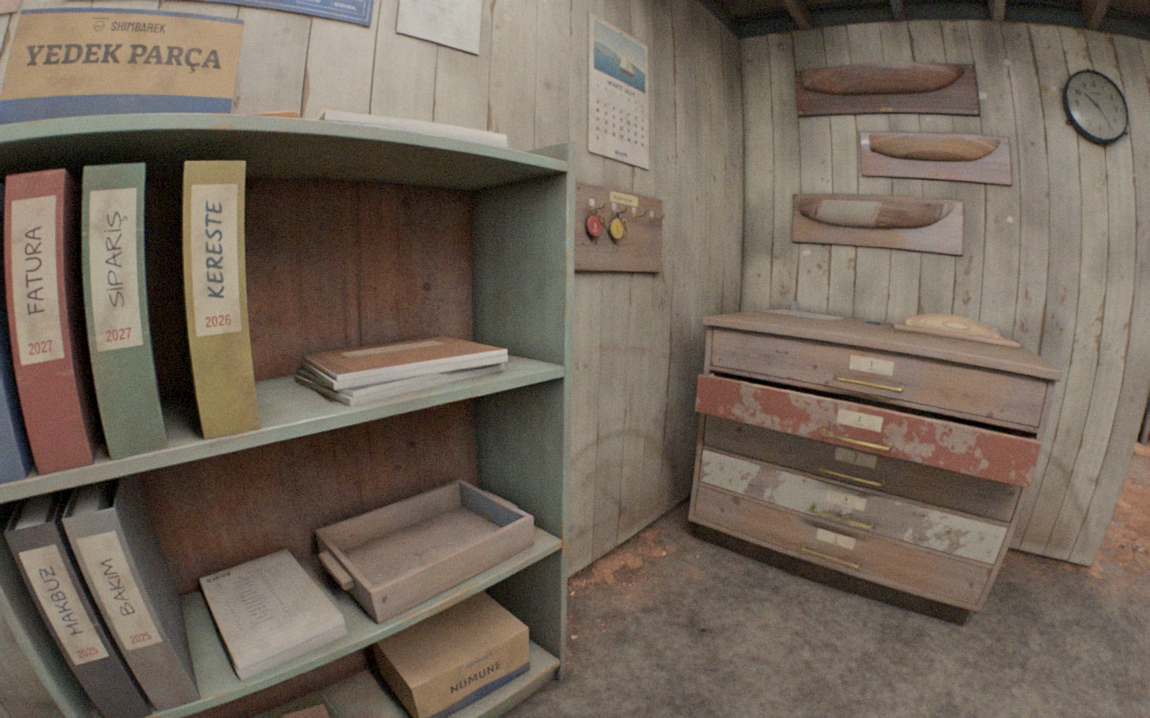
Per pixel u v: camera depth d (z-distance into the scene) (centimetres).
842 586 132.8
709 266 184.3
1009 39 100.4
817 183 176.7
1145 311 84.8
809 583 139.1
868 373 117.8
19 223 24.6
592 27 114.1
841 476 123.5
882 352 114.1
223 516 68.8
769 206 194.3
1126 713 41.5
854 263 172.5
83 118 27.0
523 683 94.8
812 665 102.8
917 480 109.9
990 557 93.8
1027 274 121.4
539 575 102.2
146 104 34.0
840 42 152.2
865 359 117.9
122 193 32.9
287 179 68.9
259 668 51.0
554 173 79.6
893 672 93.3
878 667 96.6
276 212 68.9
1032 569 117.2
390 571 79.3
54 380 30.3
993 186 124.5
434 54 83.9
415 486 99.5
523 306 91.8
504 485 105.4
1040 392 82.5
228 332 44.9
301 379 69.7
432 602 73.1
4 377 25.9
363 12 69.9
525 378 79.6
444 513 101.9
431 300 95.5
